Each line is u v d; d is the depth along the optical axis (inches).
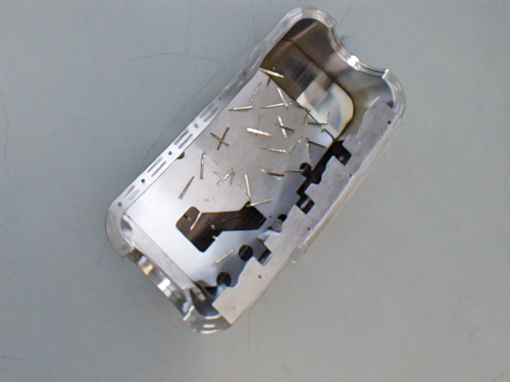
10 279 32.64
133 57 39.10
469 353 32.63
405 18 42.12
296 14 33.31
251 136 34.78
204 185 32.74
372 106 31.24
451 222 36.00
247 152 34.21
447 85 40.12
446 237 35.56
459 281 34.43
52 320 31.90
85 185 35.35
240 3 41.44
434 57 40.98
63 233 34.03
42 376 30.58
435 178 37.18
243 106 35.52
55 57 38.64
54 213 34.48
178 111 37.81
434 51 41.18
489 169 37.71
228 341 32.14
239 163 33.76
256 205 32.63
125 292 32.89
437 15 42.49
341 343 32.47
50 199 34.81
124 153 36.39
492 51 41.61
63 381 30.57
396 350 32.48
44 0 40.28
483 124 39.08
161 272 28.69
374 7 42.28
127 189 28.50
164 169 29.06
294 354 32.06
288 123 35.68
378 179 36.88
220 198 32.50
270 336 32.41
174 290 27.95
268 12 41.33
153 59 39.16
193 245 34.29
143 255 28.52
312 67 37.91
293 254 27.79
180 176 32.80
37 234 33.87
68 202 34.83
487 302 33.98
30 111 36.99
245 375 31.41
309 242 28.07
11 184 34.97
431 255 35.02
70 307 32.29
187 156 33.41
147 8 40.67
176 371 31.25
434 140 38.30
